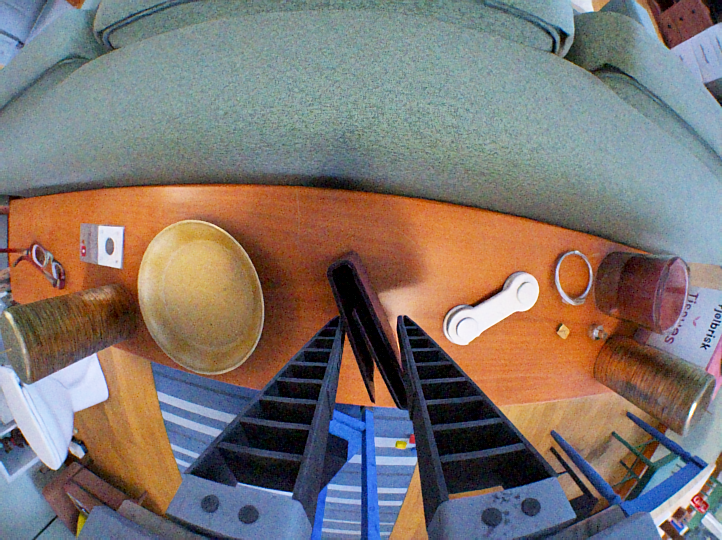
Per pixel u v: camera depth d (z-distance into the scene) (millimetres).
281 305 231
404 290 227
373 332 137
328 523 1140
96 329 173
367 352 152
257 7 135
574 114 147
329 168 205
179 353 221
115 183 254
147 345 240
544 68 142
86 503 769
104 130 152
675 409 111
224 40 143
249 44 144
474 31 141
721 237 152
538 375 238
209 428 1053
